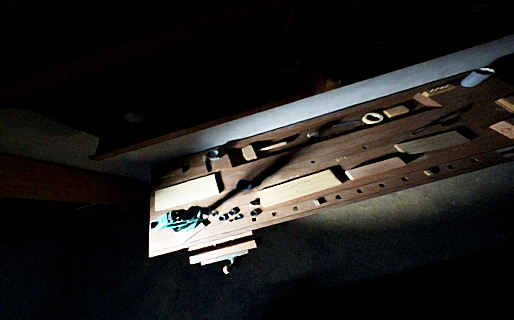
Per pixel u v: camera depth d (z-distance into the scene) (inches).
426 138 32.35
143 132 28.02
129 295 57.75
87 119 25.51
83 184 36.86
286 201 32.06
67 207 38.90
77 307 59.10
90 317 56.57
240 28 19.11
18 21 12.10
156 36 13.43
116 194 42.99
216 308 50.87
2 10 11.45
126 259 64.81
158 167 43.91
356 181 31.38
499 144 29.72
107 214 48.90
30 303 55.21
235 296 51.50
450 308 41.35
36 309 55.74
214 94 27.10
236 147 42.83
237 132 40.72
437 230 50.02
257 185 35.16
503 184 52.88
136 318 53.71
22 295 54.52
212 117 26.39
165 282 57.63
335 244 53.45
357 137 36.45
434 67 36.07
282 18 18.31
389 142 34.27
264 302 49.30
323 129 41.95
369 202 58.02
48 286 60.43
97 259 67.26
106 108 24.54
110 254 67.27
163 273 59.33
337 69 26.45
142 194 50.88
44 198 29.82
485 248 45.84
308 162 35.62
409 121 35.94
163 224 24.87
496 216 49.01
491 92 35.73
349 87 35.22
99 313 56.66
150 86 23.02
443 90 37.50
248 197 34.12
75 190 34.88
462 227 49.25
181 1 15.75
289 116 39.84
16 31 14.89
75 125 25.99
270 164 37.30
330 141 37.32
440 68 36.94
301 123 41.95
